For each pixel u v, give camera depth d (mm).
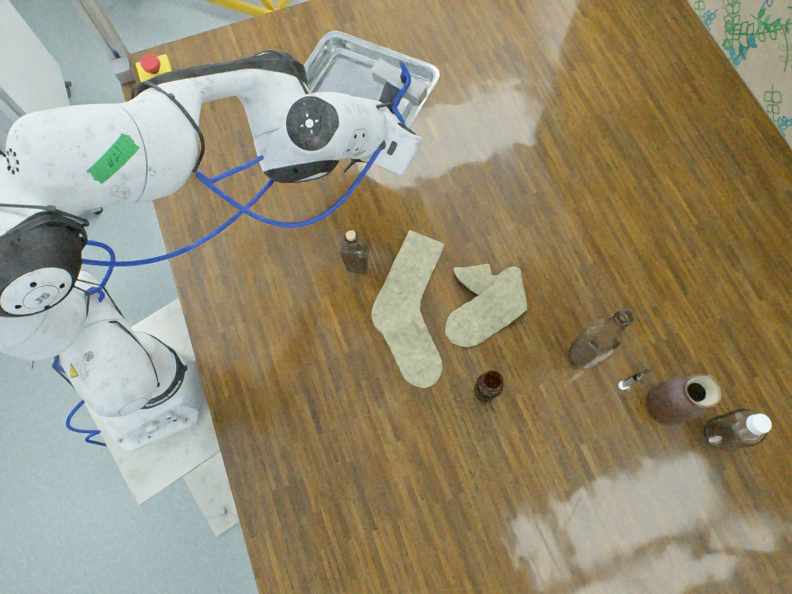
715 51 1347
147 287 1939
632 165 1252
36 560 1670
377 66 906
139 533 1690
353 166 1261
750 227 1201
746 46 1279
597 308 1148
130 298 1927
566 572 995
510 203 1227
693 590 983
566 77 1330
